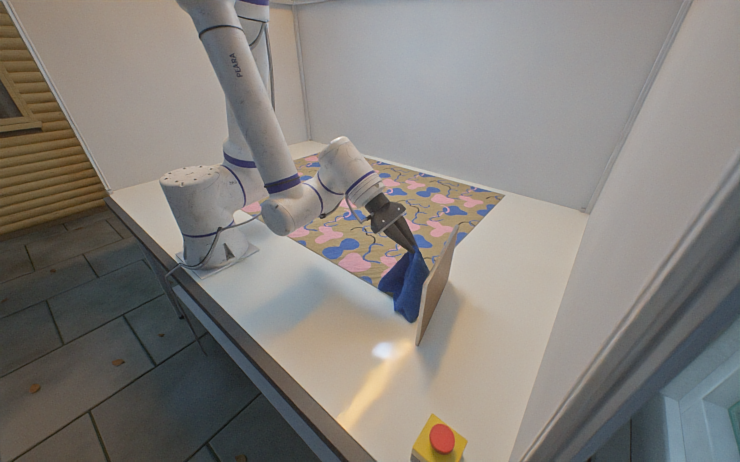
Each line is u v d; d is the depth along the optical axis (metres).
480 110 1.353
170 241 1.045
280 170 0.651
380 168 1.706
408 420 0.540
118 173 1.409
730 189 0.104
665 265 0.134
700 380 0.578
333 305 0.784
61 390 1.484
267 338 0.693
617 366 0.157
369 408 0.558
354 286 0.848
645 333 0.142
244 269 0.912
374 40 1.548
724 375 0.524
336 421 0.542
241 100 0.591
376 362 0.641
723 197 0.106
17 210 2.628
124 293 2.079
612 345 0.154
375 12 1.479
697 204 0.185
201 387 1.502
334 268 0.918
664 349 0.138
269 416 1.382
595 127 1.112
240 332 0.711
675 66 0.584
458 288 0.843
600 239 0.561
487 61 1.251
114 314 1.914
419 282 0.722
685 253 0.119
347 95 1.824
